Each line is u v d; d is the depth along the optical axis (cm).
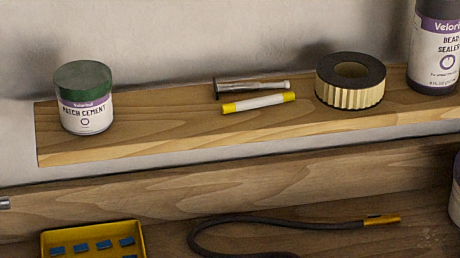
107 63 113.6
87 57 112.5
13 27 108.2
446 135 130.3
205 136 106.2
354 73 114.4
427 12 107.1
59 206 121.6
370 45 120.0
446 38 108.1
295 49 118.0
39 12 107.8
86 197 121.6
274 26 115.4
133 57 113.8
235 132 106.8
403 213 129.0
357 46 119.7
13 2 106.4
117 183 121.4
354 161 127.5
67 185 120.8
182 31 113.1
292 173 126.5
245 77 118.9
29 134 117.2
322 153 126.7
